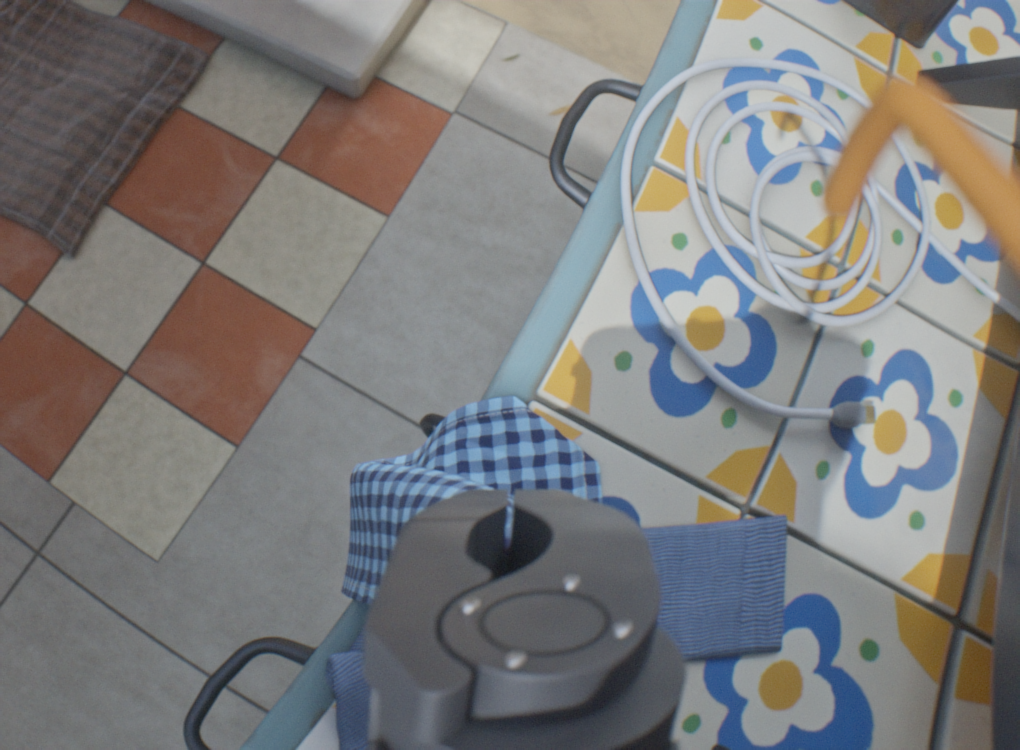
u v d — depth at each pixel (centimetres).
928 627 29.7
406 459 43.3
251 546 114.0
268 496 116.8
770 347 37.5
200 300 131.1
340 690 33.2
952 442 32.8
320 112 141.7
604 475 36.7
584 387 38.7
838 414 34.2
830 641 30.3
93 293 134.5
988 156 5.6
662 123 44.2
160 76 149.0
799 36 44.5
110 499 119.9
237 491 117.8
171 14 155.3
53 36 157.0
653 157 43.5
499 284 124.4
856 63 43.0
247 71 147.3
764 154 41.9
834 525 32.8
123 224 138.8
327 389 122.1
